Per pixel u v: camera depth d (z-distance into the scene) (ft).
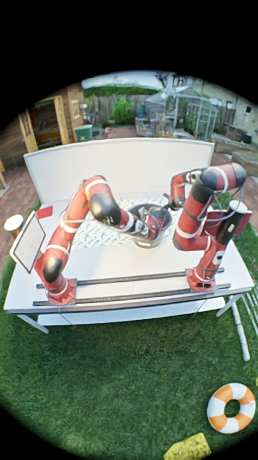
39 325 4.662
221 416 3.515
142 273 3.960
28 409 3.675
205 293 3.705
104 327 5.538
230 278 3.933
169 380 4.456
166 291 3.596
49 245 2.589
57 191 5.399
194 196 1.912
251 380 4.402
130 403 4.113
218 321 5.581
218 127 25.279
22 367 4.298
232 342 5.251
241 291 3.737
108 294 3.630
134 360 4.949
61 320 4.862
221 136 24.792
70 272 3.922
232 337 5.337
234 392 3.893
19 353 4.735
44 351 4.766
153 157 4.920
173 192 3.029
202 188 1.752
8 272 6.194
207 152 4.836
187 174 2.533
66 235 2.744
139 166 5.143
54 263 2.490
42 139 18.335
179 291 3.620
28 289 3.606
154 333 5.474
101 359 4.920
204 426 3.690
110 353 5.047
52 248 2.543
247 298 5.929
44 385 4.129
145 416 3.913
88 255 4.229
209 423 3.735
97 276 3.881
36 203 9.824
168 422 3.829
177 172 5.450
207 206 1.931
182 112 23.569
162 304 3.645
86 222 4.961
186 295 3.659
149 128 18.902
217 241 2.667
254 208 10.117
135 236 2.642
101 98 20.316
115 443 3.394
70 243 2.770
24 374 4.346
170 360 4.901
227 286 3.688
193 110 23.150
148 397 4.291
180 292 3.588
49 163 4.483
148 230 2.738
